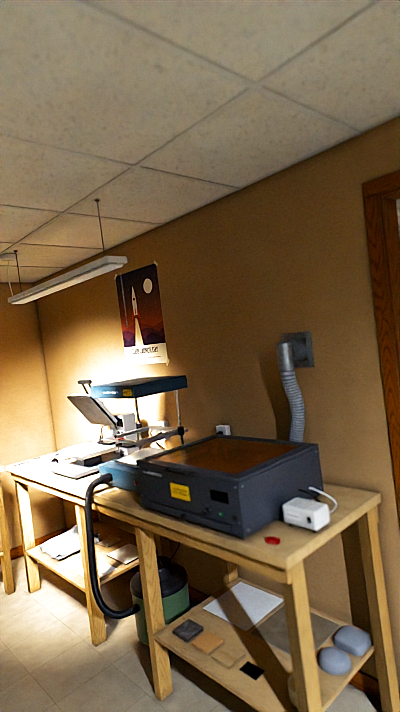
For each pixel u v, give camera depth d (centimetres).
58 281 231.5
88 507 221.1
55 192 191.9
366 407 181.7
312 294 194.1
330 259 186.2
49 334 387.9
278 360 195.4
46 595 308.6
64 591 310.6
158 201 219.8
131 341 298.3
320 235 188.3
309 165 188.6
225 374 237.8
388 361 171.9
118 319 307.0
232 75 122.6
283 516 168.6
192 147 164.5
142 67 115.0
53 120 134.9
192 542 173.3
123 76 117.8
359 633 184.7
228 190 216.6
